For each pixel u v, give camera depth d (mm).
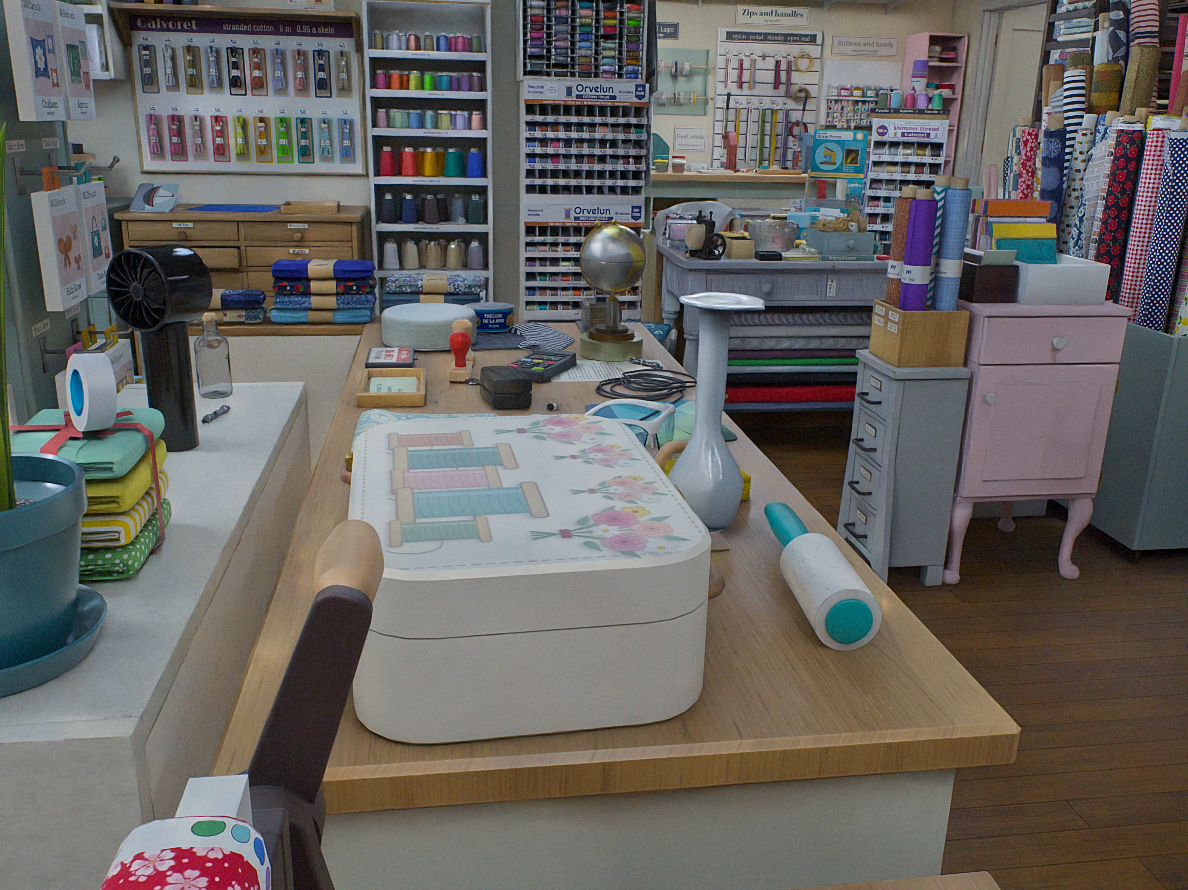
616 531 640
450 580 579
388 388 1360
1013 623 2680
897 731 639
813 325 3843
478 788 602
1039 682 2400
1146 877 1785
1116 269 3171
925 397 2707
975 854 1831
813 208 4266
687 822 656
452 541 620
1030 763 2095
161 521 815
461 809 628
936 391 2707
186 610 727
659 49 8102
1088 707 2302
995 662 2484
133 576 777
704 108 8273
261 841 298
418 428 837
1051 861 1818
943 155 3838
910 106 3844
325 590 388
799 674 700
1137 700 2334
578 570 593
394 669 596
